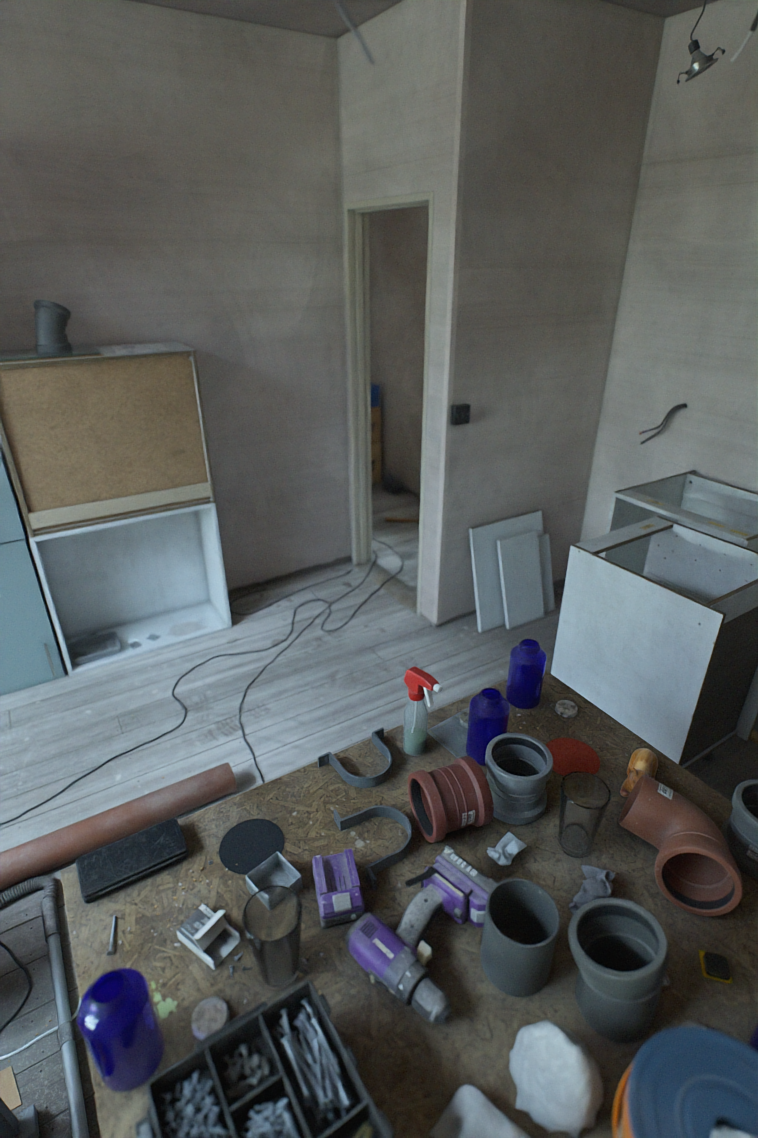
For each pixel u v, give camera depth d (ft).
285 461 11.295
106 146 8.118
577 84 7.971
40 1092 4.788
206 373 9.937
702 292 8.729
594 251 9.217
